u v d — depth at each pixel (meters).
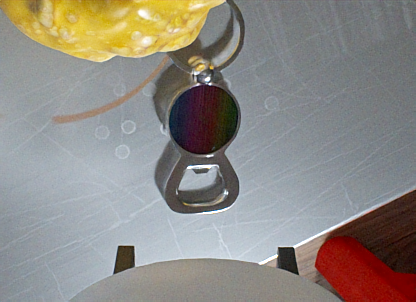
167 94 0.306
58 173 0.302
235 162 0.320
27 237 0.304
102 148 0.304
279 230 0.332
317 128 0.326
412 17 0.326
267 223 0.330
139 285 0.177
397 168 0.340
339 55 0.321
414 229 1.301
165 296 0.172
